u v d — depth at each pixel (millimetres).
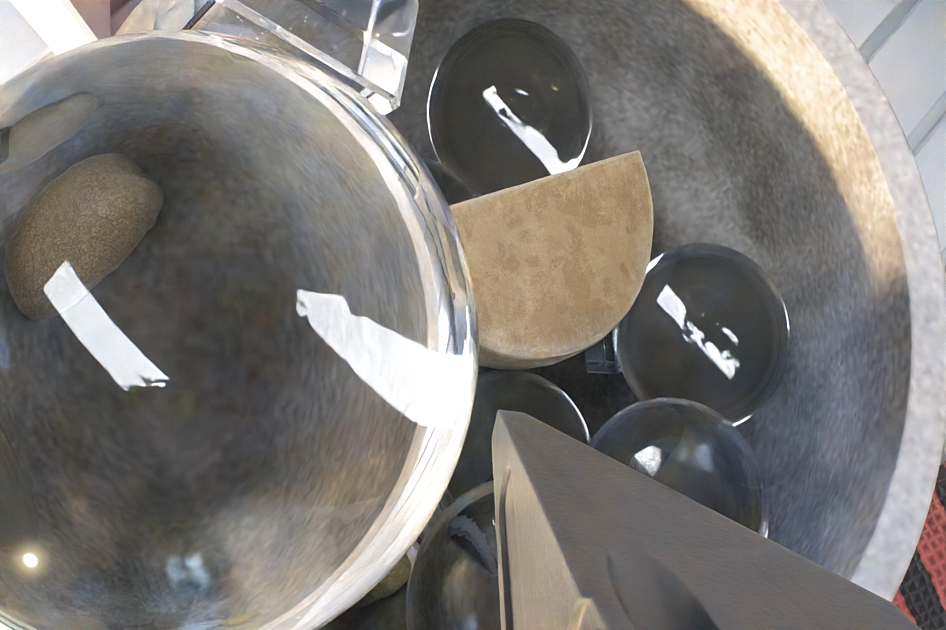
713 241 407
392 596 376
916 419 252
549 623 72
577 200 339
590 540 74
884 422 267
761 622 64
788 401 361
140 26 260
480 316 305
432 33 387
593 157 428
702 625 65
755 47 310
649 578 71
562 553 71
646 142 413
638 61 379
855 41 488
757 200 372
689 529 81
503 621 92
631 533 77
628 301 342
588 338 328
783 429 360
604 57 389
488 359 314
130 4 456
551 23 380
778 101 319
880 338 281
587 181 343
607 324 334
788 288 364
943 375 256
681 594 68
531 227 325
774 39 296
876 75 484
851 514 267
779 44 296
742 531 83
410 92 413
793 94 306
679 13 331
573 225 335
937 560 414
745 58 321
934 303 261
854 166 287
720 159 384
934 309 261
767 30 296
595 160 429
